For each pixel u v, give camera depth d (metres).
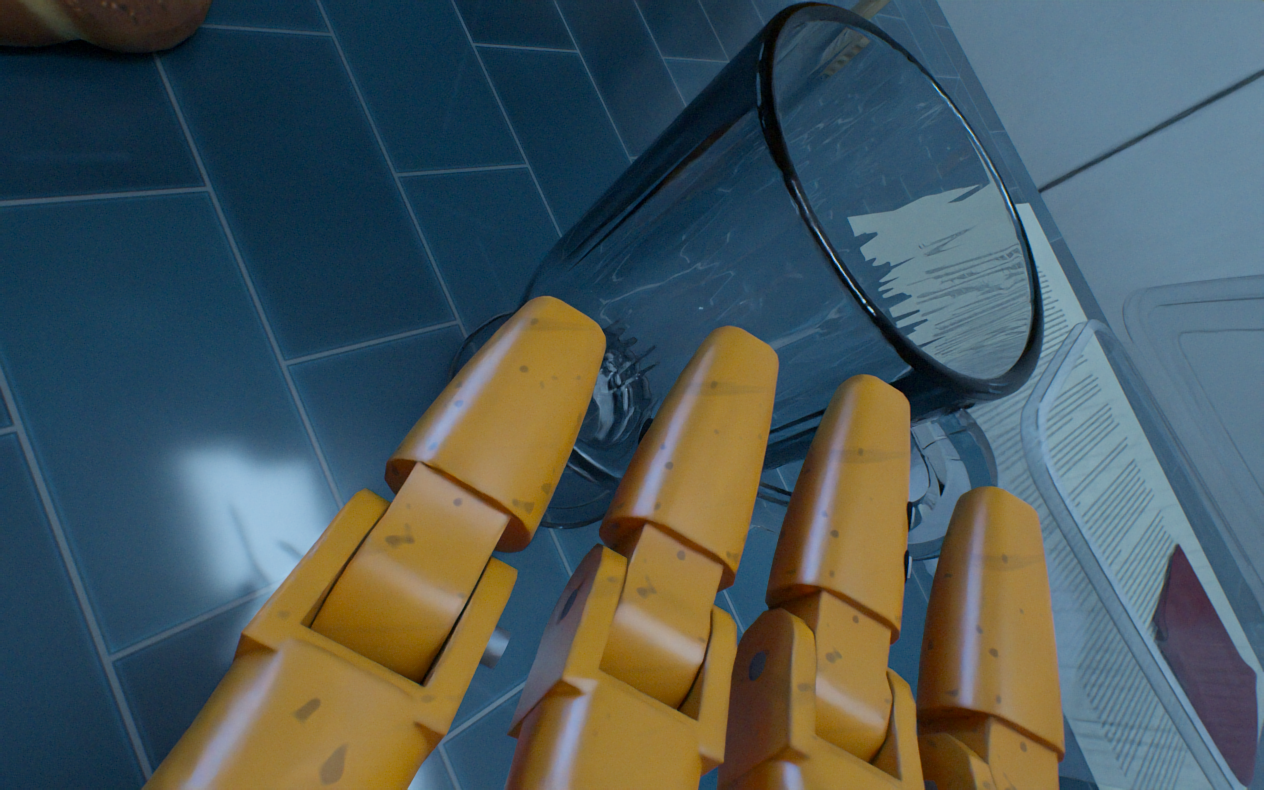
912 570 0.299
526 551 0.197
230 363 0.168
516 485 0.054
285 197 0.191
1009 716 0.064
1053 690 0.068
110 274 0.160
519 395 0.058
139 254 0.165
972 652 0.069
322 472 0.172
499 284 0.223
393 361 0.193
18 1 0.150
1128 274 0.641
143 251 0.165
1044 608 0.074
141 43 0.171
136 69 0.179
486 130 0.243
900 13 0.533
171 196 0.173
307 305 0.184
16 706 0.127
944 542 0.083
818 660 0.061
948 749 0.064
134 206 0.168
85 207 0.161
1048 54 0.642
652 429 0.070
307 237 0.191
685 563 0.060
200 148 0.182
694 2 0.357
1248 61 0.545
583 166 0.265
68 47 0.171
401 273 0.204
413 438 0.054
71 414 0.147
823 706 0.059
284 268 0.184
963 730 0.067
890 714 0.061
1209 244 0.592
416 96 0.230
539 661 0.057
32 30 0.157
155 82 0.181
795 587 0.068
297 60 0.208
